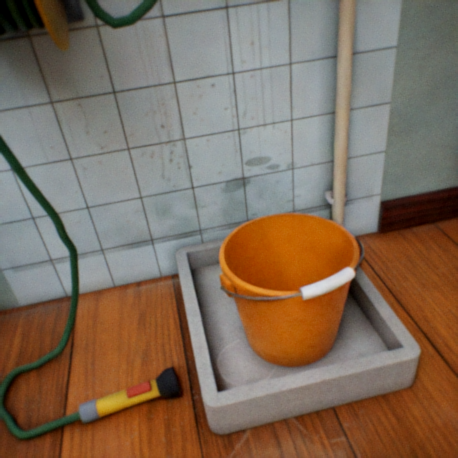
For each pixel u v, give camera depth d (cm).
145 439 64.7
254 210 90.6
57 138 74.3
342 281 57.1
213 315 80.2
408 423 62.6
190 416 67.0
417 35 77.4
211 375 63.6
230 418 61.6
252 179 86.5
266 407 61.9
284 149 84.3
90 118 73.6
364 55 77.3
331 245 70.5
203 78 73.8
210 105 76.6
